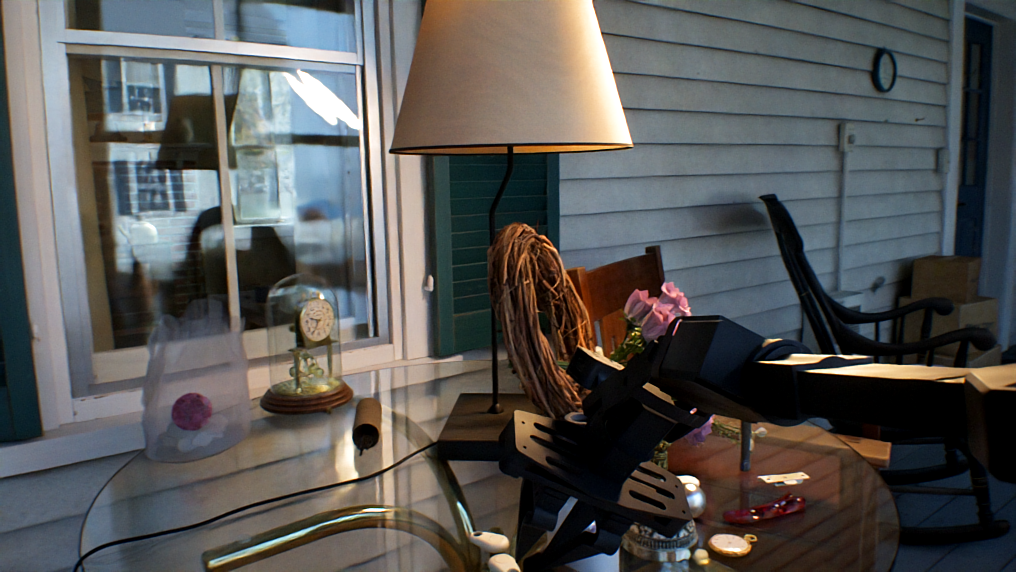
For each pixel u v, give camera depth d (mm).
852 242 3218
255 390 1636
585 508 570
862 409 304
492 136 935
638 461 498
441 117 965
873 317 2614
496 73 947
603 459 509
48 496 1411
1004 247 4418
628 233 2349
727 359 382
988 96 4372
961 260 3350
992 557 2138
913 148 3520
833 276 3170
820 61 2915
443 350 1873
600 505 524
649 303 1175
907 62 3394
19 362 1305
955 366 2101
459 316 1897
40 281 1352
